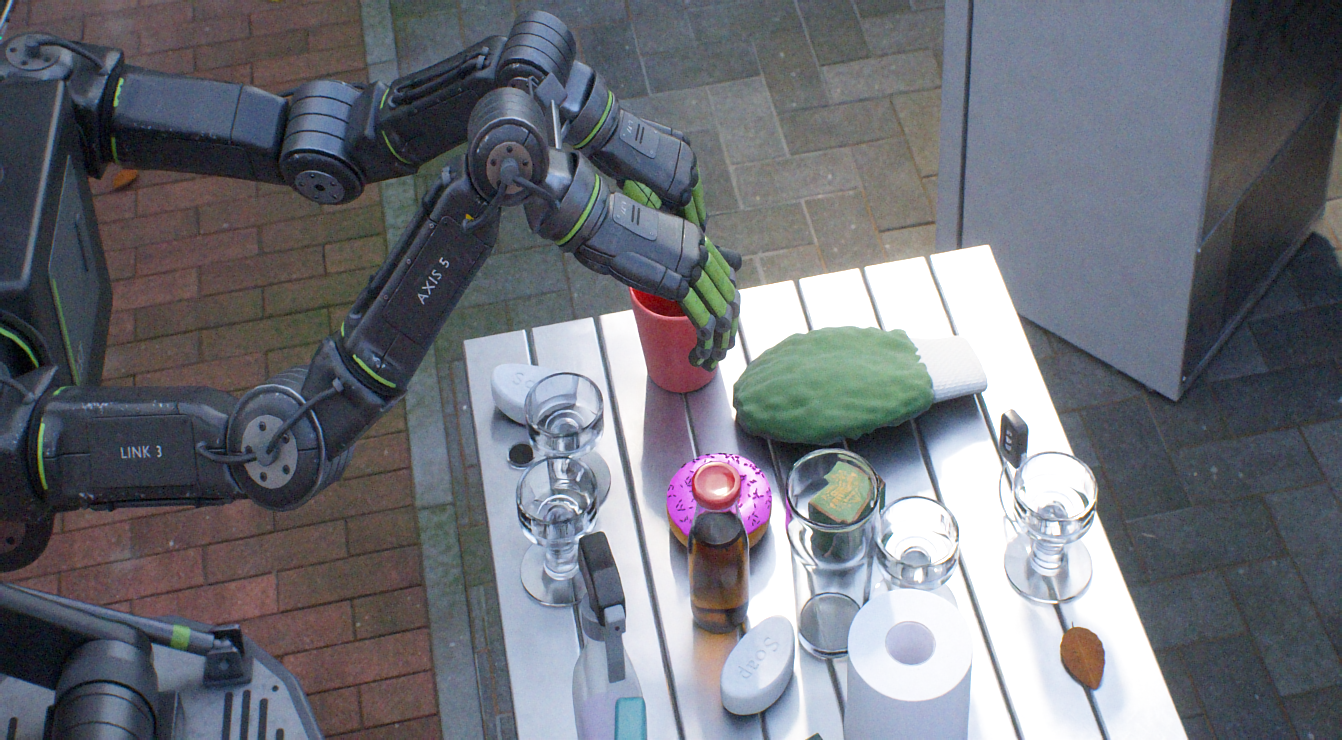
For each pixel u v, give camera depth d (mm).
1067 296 3300
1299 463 3172
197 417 1822
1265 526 3090
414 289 1754
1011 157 3252
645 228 1766
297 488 1794
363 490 3208
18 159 2054
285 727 2581
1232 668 2920
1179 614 2988
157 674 2643
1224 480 3155
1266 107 3126
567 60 2040
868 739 1865
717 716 1941
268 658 2655
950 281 2323
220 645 2619
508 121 1703
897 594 1894
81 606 2563
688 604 2031
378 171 2196
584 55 3925
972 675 1961
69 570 3127
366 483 3218
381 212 3645
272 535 3154
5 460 1847
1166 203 3085
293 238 3607
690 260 1768
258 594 3078
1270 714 2866
